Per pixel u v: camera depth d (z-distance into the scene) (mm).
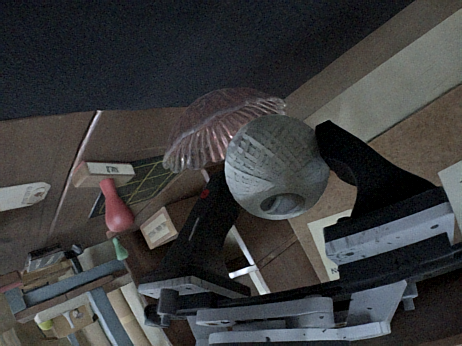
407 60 381
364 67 383
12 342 1858
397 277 81
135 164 314
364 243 79
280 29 195
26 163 190
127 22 123
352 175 118
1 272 427
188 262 129
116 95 177
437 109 359
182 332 691
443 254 70
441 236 73
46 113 151
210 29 159
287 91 330
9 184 199
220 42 179
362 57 339
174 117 264
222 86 243
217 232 163
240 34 181
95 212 401
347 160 112
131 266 694
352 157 112
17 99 124
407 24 287
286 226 568
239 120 360
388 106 422
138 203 499
